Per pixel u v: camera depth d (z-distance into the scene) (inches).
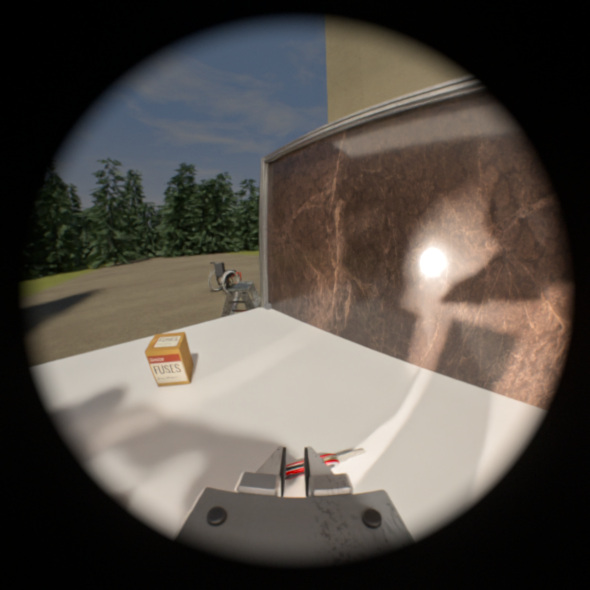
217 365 18.54
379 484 6.96
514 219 9.15
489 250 11.18
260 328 28.26
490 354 11.86
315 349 22.68
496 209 10.04
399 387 14.99
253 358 20.44
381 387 15.35
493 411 9.65
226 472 7.75
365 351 21.82
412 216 15.90
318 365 19.43
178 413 11.48
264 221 33.10
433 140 12.12
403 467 7.67
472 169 10.57
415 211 15.54
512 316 10.29
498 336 11.29
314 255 26.58
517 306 9.92
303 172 24.88
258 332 26.93
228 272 167.77
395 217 17.25
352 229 21.39
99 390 11.29
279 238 31.53
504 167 8.67
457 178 11.75
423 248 15.79
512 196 8.84
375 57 13.38
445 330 15.19
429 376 15.78
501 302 10.94
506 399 10.29
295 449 9.76
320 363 19.78
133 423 9.42
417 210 15.37
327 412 13.00
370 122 15.89
